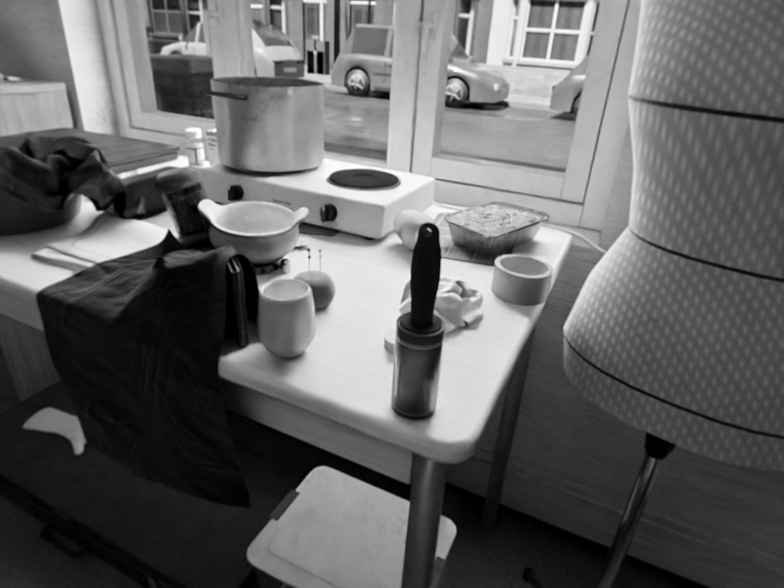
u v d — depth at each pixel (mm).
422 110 1349
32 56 1721
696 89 521
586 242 1083
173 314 632
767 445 609
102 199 891
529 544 1421
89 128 1757
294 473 1450
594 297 715
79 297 714
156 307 641
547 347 1295
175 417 687
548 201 1284
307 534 1119
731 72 497
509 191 1337
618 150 1171
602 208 1234
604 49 1119
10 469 1402
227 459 677
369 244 966
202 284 631
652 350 647
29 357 1780
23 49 1728
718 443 632
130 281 718
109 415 764
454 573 1331
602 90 1150
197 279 631
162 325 638
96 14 1686
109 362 709
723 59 501
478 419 539
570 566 1367
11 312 884
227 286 641
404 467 602
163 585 1189
